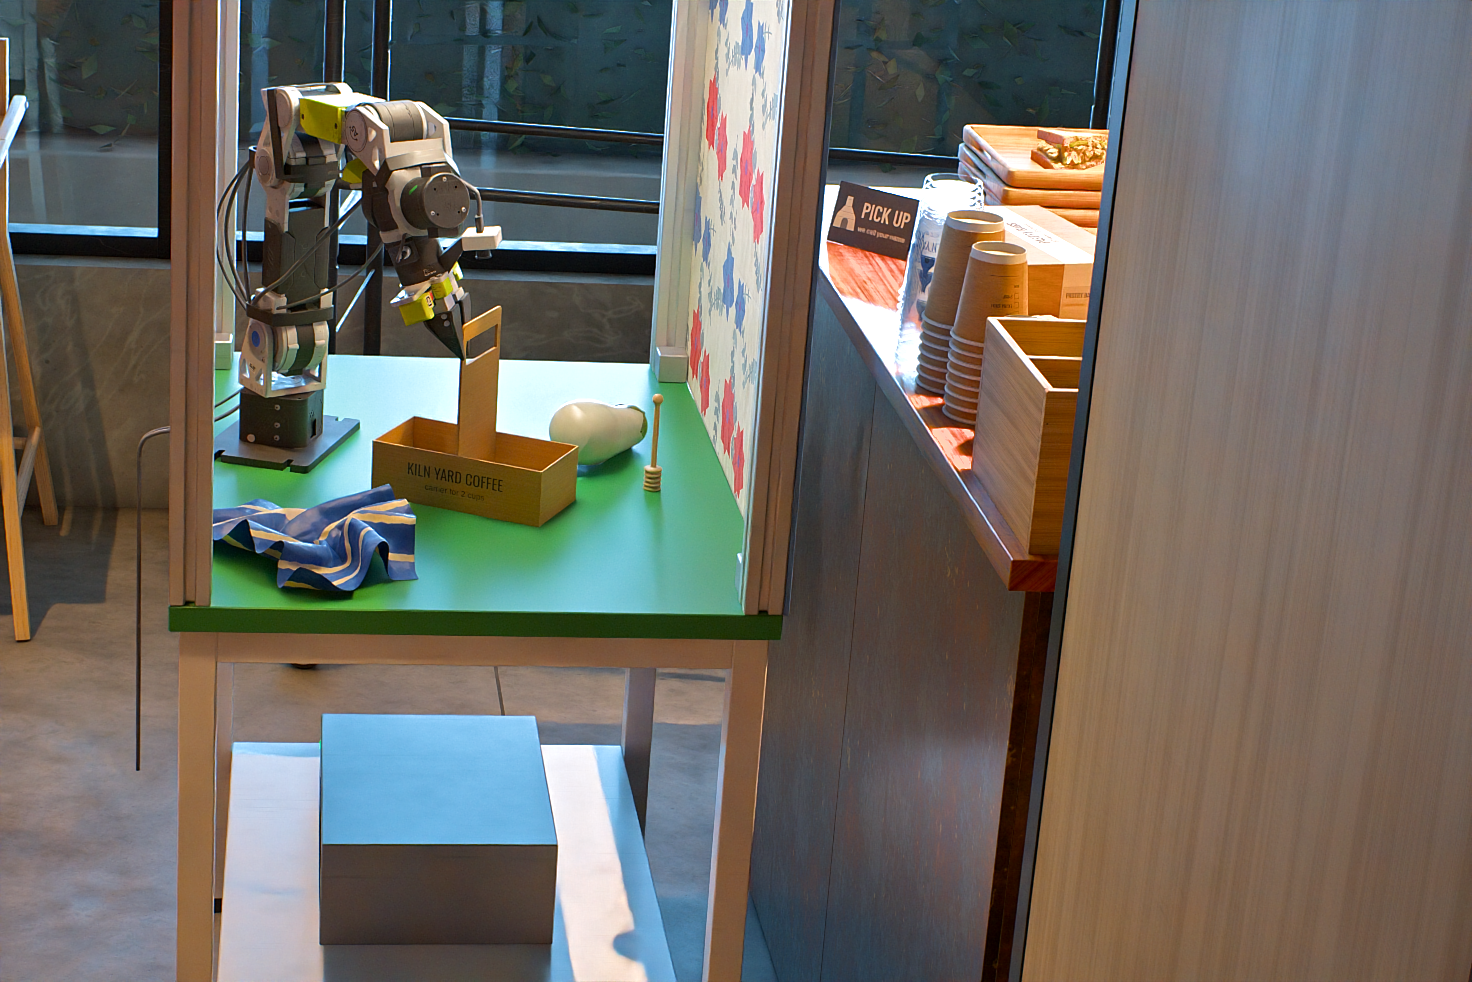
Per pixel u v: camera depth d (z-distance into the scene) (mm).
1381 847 1675
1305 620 1807
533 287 5105
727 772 2870
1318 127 1803
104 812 3970
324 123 2954
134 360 5046
